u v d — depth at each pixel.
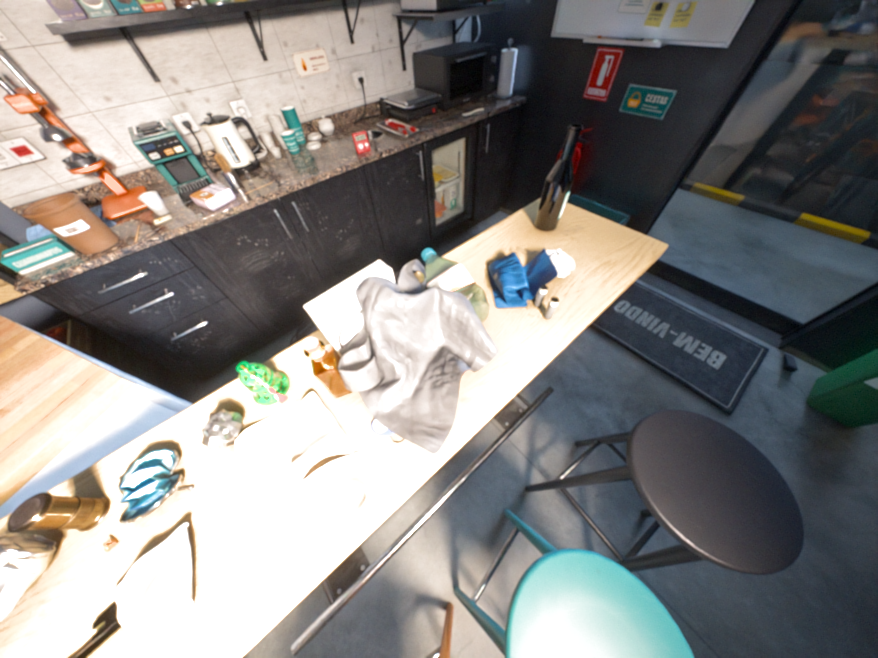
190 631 0.295
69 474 0.604
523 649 0.474
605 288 0.563
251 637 0.290
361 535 0.337
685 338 1.655
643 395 1.467
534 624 0.491
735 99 1.277
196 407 0.456
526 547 1.115
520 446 1.350
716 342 1.626
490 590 1.044
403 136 1.555
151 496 0.363
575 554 0.544
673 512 0.576
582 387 1.515
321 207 1.457
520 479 1.263
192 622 0.300
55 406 0.609
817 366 1.499
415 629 0.994
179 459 0.401
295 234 1.453
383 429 0.411
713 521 0.564
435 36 1.824
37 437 0.567
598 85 1.566
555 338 0.496
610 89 1.537
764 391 1.441
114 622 0.299
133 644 0.268
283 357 0.507
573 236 0.675
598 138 1.709
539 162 2.090
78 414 0.593
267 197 1.245
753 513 0.568
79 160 1.050
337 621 1.019
